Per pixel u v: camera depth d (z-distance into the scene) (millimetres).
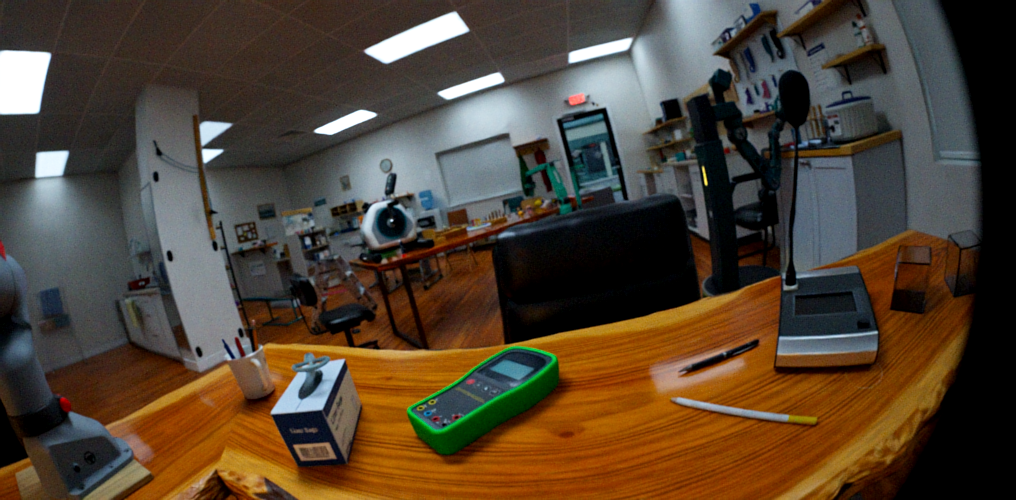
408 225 2523
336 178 7895
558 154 6012
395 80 4823
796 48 1126
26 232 2441
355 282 3841
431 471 314
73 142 2624
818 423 123
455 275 4766
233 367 536
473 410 370
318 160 8051
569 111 5837
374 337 2934
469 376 460
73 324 2965
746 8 1405
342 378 450
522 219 2855
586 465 259
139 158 2607
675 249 630
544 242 747
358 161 7614
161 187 2614
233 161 6503
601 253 692
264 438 413
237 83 3381
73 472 170
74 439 208
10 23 651
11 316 193
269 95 4030
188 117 2998
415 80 5020
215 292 2981
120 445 306
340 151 7775
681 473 190
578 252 713
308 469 336
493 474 288
